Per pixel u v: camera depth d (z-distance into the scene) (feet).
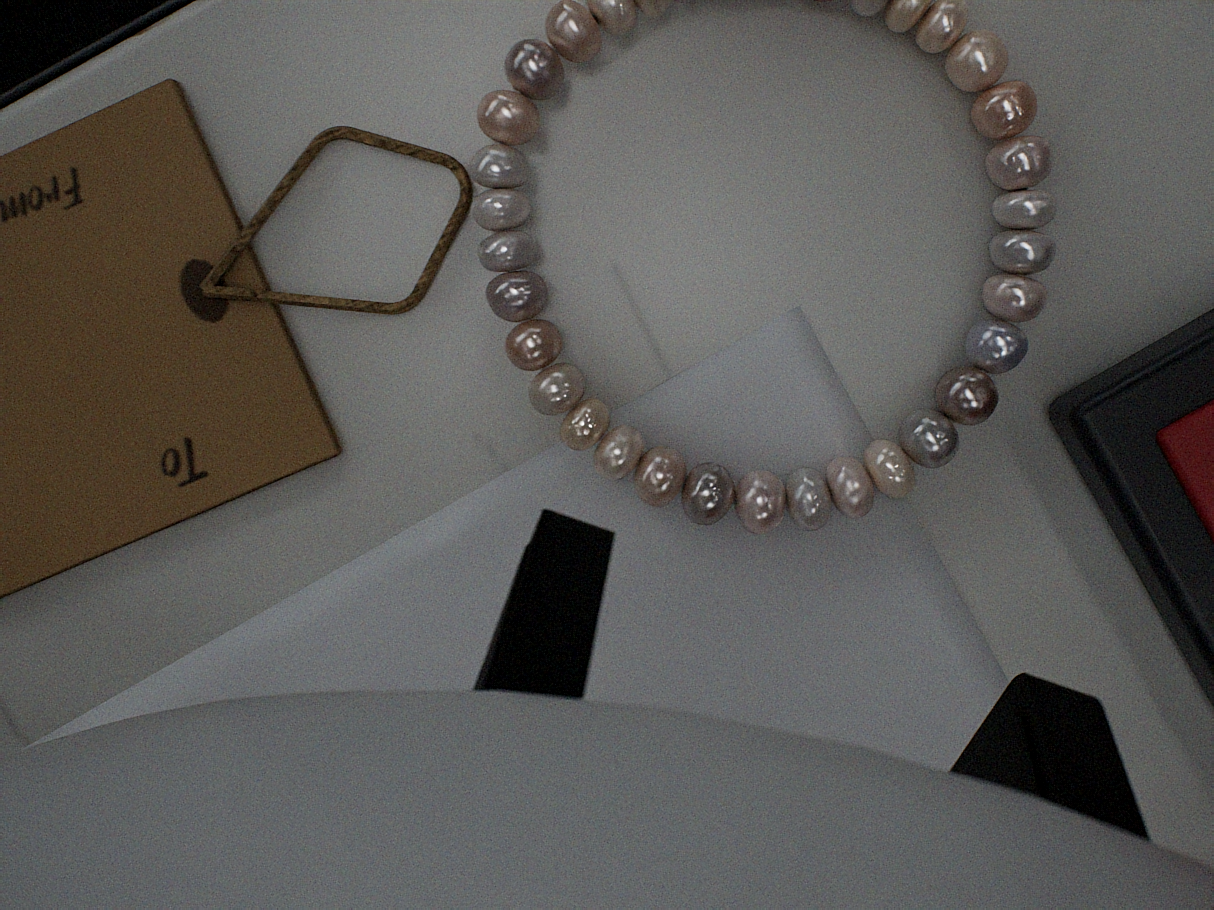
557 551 0.197
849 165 0.477
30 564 0.504
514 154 0.457
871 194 0.477
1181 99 0.468
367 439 0.498
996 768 0.211
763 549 0.495
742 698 0.503
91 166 0.483
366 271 0.490
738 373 0.487
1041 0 0.466
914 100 0.473
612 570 0.499
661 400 0.490
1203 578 0.453
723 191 0.480
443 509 0.499
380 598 0.505
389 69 0.481
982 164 0.474
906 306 0.482
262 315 0.487
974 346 0.465
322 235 0.489
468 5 0.476
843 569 0.494
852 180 0.477
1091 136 0.471
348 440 0.499
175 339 0.490
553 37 0.452
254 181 0.488
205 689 0.513
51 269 0.489
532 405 0.473
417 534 0.501
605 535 0.205
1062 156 0.472
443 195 0.485
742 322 0.486
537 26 0.476
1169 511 0.451
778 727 0.503
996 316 0.467
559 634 0.180
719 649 0.501
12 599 0.514
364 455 0.499
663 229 0.483
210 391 0.492
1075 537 0.489
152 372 0.492
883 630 0.496
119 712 0.516
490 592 0.502
